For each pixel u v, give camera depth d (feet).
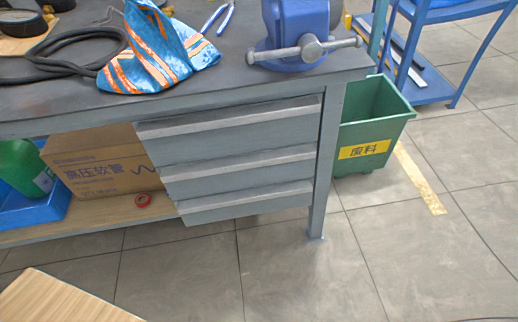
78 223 3.820
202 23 2.672
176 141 2.431
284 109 2.228
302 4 1.615
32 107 1.976
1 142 3.657
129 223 3.918
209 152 2.581
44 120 1.965
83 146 3.426
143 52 1.899
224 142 2.521
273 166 2.856
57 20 2.943
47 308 1.183
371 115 4.829
